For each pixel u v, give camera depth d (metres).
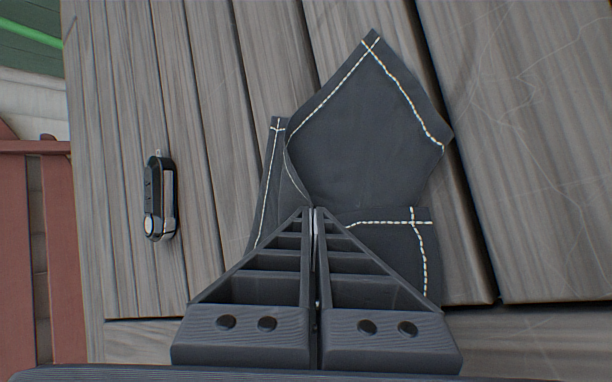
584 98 0.099
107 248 0.391
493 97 0.115
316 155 0.165
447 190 0.126
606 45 0.095
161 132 0.291
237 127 0.216
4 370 0.790
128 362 0.347
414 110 0.128
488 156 0.116
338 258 0.105
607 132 0.095
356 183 0.150
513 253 0.111
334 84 0.159
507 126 0.112
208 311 0.080
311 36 0.173
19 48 0.922
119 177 0.364
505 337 0.113
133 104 0.336
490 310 0.122
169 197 0.267
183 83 0.264
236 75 0.216
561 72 0.102
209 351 0.073
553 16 0.104
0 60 0.952
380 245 0.135
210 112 0.237
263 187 0.197
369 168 0.144
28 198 0.903
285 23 0.186
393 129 0.136
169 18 0.280
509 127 0.112
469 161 0.121
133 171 0.337
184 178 0.264
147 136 0.311
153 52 0.302
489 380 0.064
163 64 0.288
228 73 0.222
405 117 0.131
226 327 0.075
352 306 0.098
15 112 1.009
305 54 0.177
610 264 0.095
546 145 0.105
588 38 0.098
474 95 0.119
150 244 0.311
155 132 0.299
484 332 0.117
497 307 0.124
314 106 0.163
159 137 0.294
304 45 0.178
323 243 0.112
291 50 0.183
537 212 0.107
